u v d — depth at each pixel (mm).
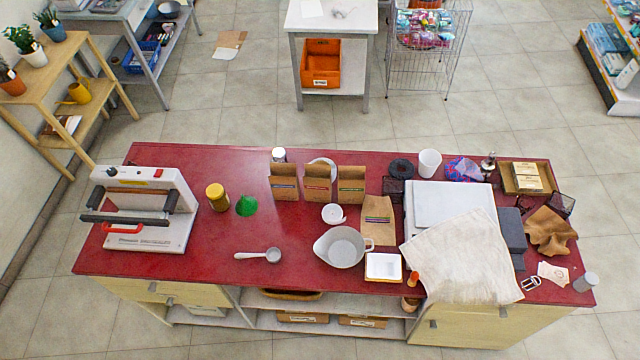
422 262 1261
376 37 3566
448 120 2935
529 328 1549
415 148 2783
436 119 2944
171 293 1517
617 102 2810
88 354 2029
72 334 2091
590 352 1967
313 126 2935
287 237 1382
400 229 1388
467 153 2744
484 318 1480
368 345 2018
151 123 3003
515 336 1666
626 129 2836
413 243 1282
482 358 1965
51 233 2458
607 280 2182
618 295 2131
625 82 2789
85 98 2552
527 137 2816
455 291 1222
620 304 2102
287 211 1445
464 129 2877
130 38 2521
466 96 3082
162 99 2970
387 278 1234
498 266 1251
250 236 1389
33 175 2393
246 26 3726
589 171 2625
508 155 2724
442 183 1384
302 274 1300
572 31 3548
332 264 1288
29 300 2207
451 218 1298
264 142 2855
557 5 3801
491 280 1225
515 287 1250
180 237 1371
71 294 2221
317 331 1955
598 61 3049
